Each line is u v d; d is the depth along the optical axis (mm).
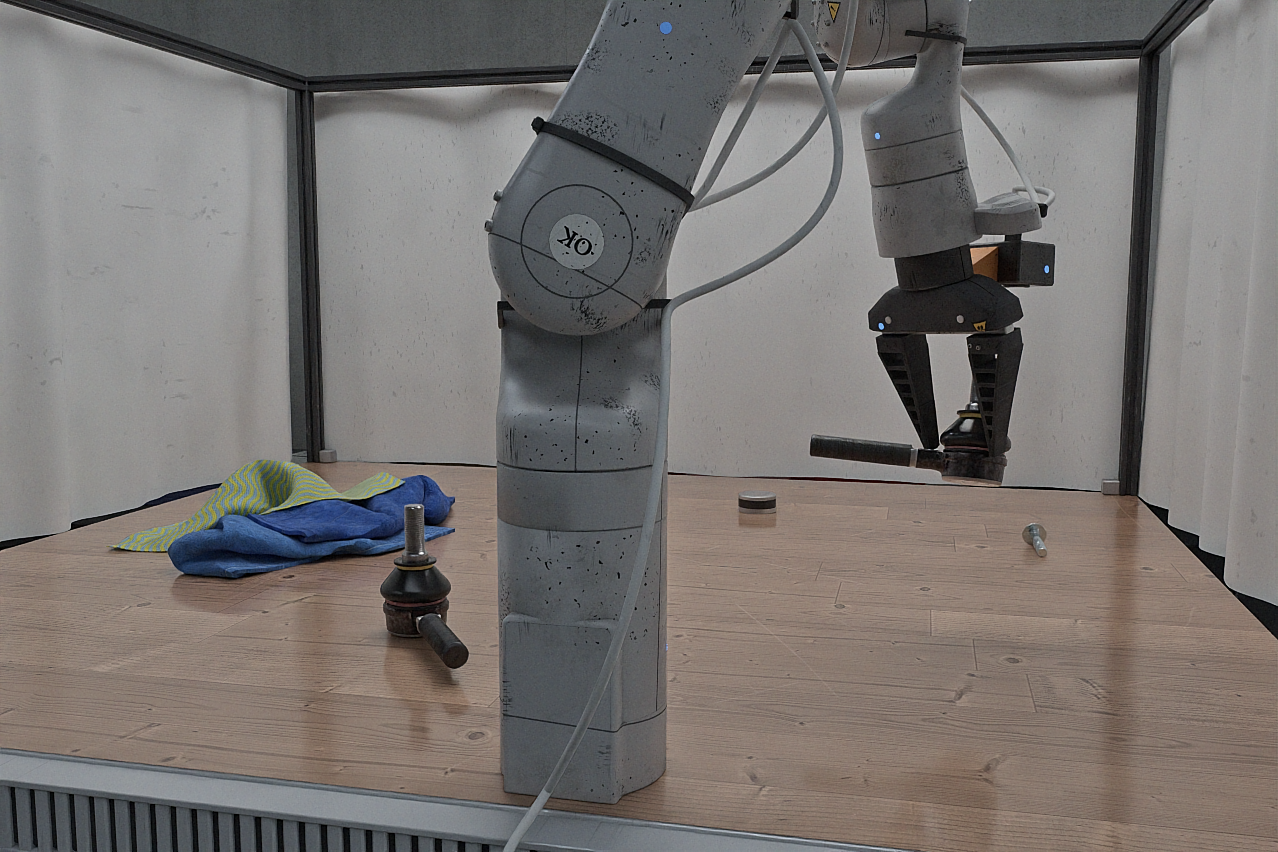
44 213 1228
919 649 858
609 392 615
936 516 1347
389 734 696
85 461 1328
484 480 1590
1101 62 1468
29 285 1219
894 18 793
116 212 1352
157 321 1434
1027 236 1504
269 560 1111
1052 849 555
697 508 1394
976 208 839
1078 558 1142
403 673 804
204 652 850
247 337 1613
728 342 1606
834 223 1573
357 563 1119
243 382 1607
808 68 1511
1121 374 1496
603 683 538
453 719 720
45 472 1240
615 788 602
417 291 1717
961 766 650
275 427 1685
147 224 1404
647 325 645
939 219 822
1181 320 1351
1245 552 1009
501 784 627
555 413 592
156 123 1415
